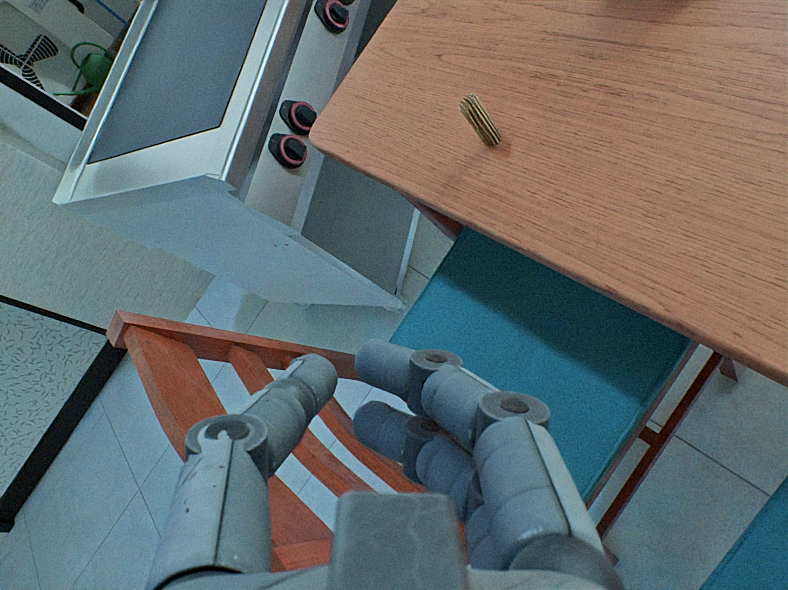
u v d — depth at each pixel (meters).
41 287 1.756
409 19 0.756
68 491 2.172
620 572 1.010
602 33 0.556
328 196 1.705
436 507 0.062
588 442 0.696
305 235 1.699
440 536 0.057
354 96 0.763
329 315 1.696
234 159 0.925
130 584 1.762
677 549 0.973
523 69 0.600
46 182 1.630
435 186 0.611
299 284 1.432
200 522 0.101
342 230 1.608
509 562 0.093
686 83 0.483
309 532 0.419
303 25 1.101
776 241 0.396
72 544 2.024
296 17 1.036
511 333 0.819
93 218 1.297
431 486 0.154
